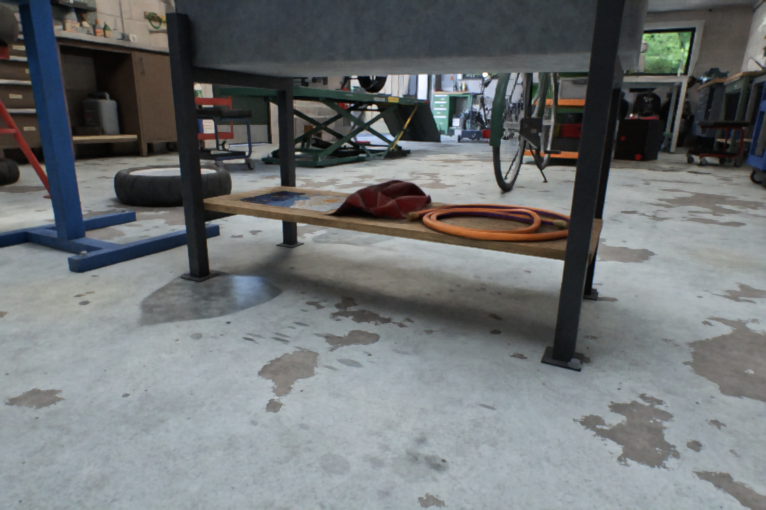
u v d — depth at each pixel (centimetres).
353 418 61.7
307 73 113.0
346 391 67.7
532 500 49.1
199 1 97.5
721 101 568.2
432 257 133.4
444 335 85.8
